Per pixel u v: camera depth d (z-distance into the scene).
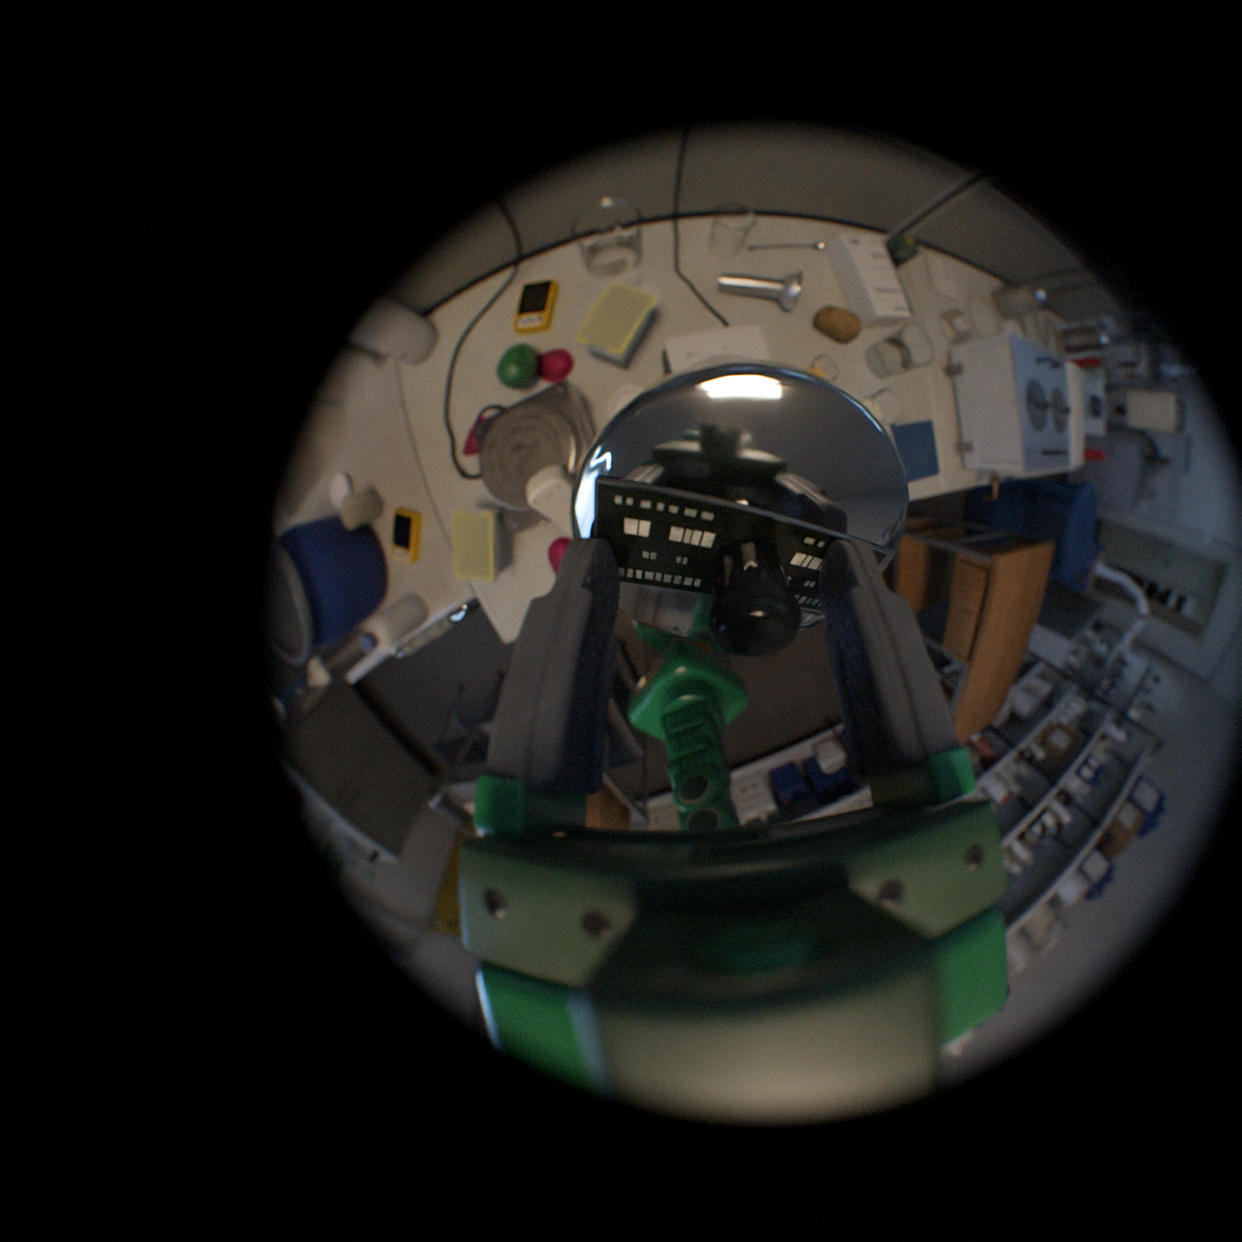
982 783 1.442
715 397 0.057
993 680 1.087
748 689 1.919
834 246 0.304
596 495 0.071
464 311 0.194
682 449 0.067
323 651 0.219
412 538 0.325
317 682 0.210
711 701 0.722
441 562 0.389
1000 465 0.540
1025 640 1.064
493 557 0.366
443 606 0.422
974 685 1.027
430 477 0.314
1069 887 0.688
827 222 0.289
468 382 0.274
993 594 0.818
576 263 0.235
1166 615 1.535
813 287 0.376
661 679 0.757
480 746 0.999
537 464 0.311
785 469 0.076
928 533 1.249
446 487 0.340
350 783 0.564
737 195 0.200
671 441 0.064
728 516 0.085
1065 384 0.417
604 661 0.079
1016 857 1.126
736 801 1.908
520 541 0.444
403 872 0.766
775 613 0.076
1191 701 1.057
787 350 0.437
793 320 0.408
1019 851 1.013
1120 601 2.132
